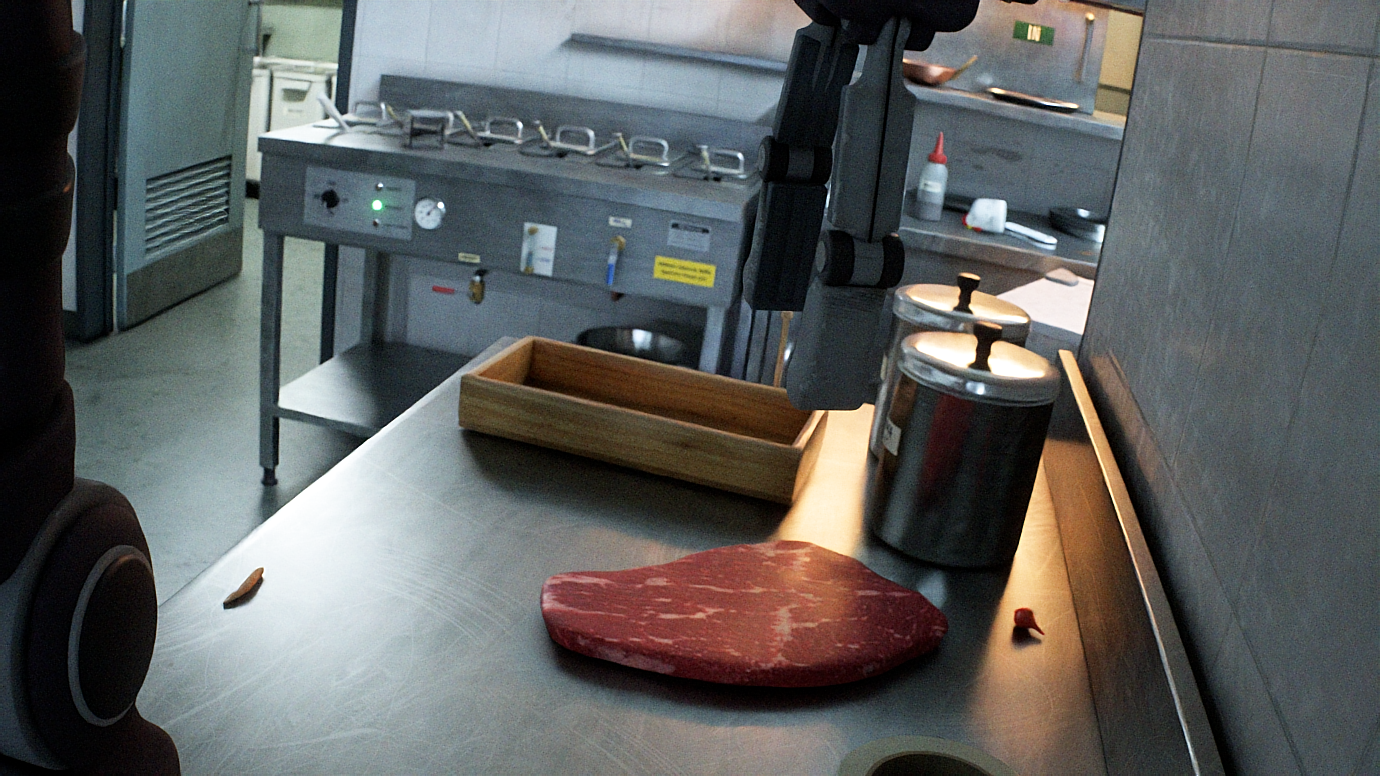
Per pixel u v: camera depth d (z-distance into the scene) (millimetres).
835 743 683
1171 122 944
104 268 3591
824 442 1156
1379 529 425
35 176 195
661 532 924
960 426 887
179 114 3810
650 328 3182
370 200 2534
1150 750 595
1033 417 890
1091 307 1211
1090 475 928
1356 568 440
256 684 654
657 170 2595
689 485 1017
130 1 3361
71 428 235
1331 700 435
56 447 227
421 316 3305
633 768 637
